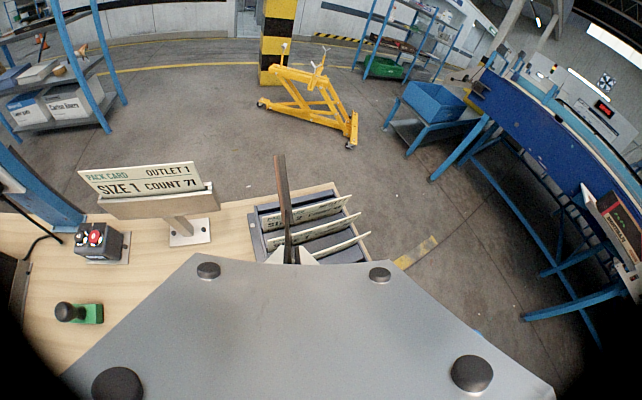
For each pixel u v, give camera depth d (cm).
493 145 235.3
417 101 152.3
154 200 16.7
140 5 207.1
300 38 380.8
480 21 544.6
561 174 56.0
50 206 11.6
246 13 560.7
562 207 128.8
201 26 286.9
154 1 214.7
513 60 889.7
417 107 153.0
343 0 360.1
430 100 139.9
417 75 324.9
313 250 26.7
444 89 178.4
